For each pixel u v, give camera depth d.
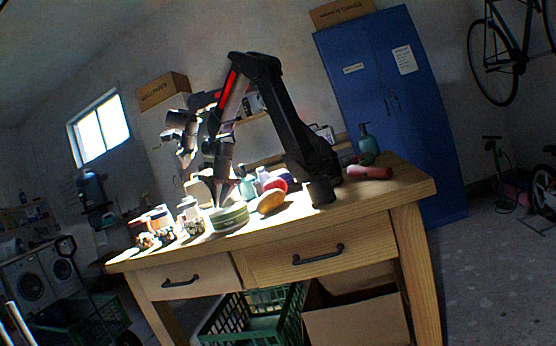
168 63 2.888
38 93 3.177
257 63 0.645
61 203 3.628
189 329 1.871
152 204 3.242
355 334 0.851
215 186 0.866
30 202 3.483
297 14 2.508
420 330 0.648
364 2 1.972
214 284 0.748
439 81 2.329
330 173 0.968
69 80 3.284
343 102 2.137
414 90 1.997
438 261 1.666
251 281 0.730
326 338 0.878
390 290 1.126
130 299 2.797
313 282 1.147
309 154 0.681
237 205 0.813
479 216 1.981
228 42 2.704
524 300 0.977
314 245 0.663
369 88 2.074
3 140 3.434
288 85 2.653
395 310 0.817
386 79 2.032
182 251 0.726
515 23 1.539
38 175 3.780
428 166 2.070
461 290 1.290
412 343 0.839
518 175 2.257
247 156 2.865
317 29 2.125
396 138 2.093
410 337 0.873
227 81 0.751
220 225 0.757
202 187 1.343
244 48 2.680
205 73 2.814
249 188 1.117
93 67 3.144
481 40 2.143
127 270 0.796
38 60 2.495
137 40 2.931
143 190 3.240
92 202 3.121
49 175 3.692
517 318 0.908
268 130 2.772
